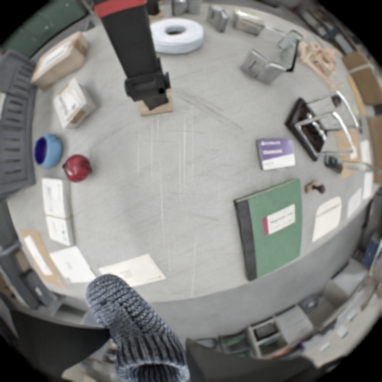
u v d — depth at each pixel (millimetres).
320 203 371
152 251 390
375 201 1017
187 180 356
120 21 65
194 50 287
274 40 257
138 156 344
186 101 320
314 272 1394
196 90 314
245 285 1349
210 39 275
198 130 334
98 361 963
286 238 363
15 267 958
